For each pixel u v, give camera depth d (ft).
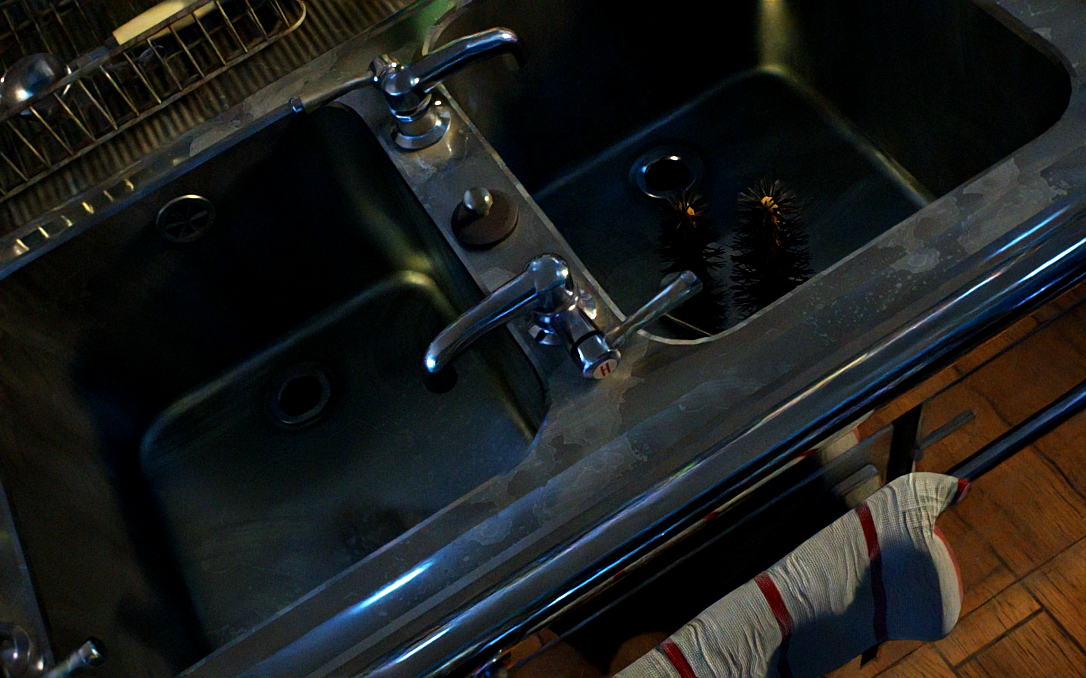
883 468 2.387
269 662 1.995
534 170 3.459
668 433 2.056
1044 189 2.150
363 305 3.450
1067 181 2.148
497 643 1.930
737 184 3.381
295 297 3.328
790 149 3.405
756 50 3.529
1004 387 2.433
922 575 2.109
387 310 3.422
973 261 2.101
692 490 1.970
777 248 2.745
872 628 2.358
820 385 2.025
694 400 2.080
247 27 3.021
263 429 3.297
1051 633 4.257
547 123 3.342
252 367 3.414
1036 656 4.227
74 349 3.033
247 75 2.927
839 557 1.988
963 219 2.231
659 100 3.520
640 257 3.320
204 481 3.246
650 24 3.266
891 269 2.132
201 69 2.978
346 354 3.372
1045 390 2.607
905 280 2.113
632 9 3.189
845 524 2.021
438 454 3.123
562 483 2.051
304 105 2.653
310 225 3.155
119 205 2.794
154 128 2.895
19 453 2.583
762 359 2.093
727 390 2.075
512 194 2.521
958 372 2.214
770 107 3.506
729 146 3.463
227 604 3.024
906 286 2.106
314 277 3.309
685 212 2.871
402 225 3.195
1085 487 3.622
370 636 1.978
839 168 3.328
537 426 2.906
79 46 3.146
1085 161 2.162
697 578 2.299
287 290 3.291
